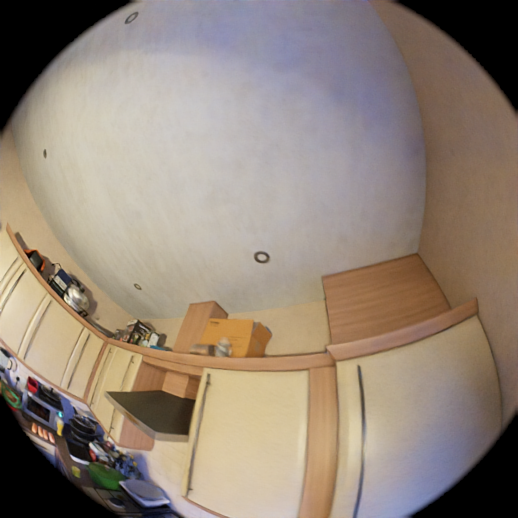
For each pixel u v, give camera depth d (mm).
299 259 877
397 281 703
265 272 964
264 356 960
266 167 585
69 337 782
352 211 664
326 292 853
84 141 425
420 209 585
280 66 315
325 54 254
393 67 211
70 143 399
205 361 706
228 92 392
